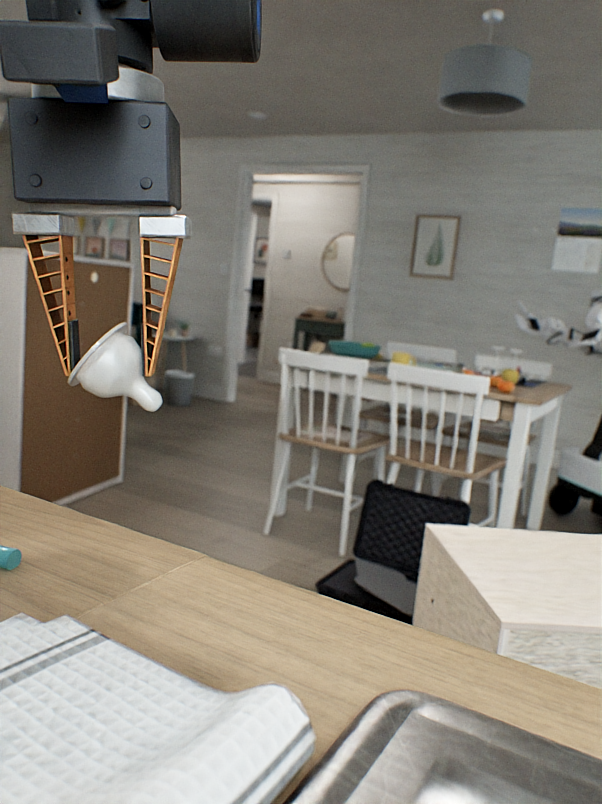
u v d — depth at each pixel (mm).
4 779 207
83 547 405
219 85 4422
